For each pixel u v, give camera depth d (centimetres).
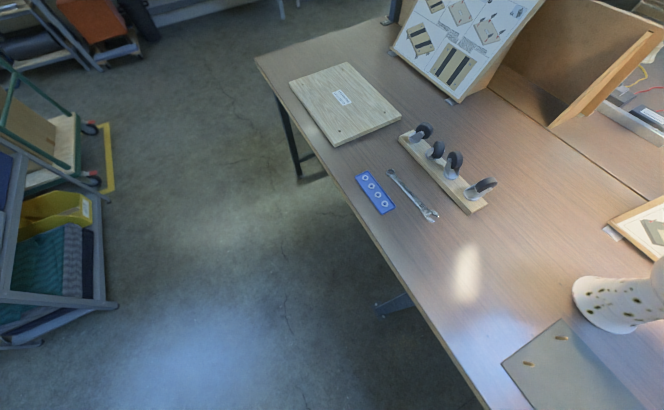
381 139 77.6
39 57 239.1
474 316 51.4
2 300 90.4
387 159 73.4
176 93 233.2
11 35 231.1
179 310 135.3
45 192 179.9
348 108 82.4
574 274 54.9
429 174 70.0
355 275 141.2
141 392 117.4
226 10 316.6
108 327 132.4
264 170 182.3
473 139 76.1
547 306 51.8
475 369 46.9
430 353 120.8
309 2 318.9
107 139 205.2
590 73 68.7
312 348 123.8
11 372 123.6
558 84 79.5
